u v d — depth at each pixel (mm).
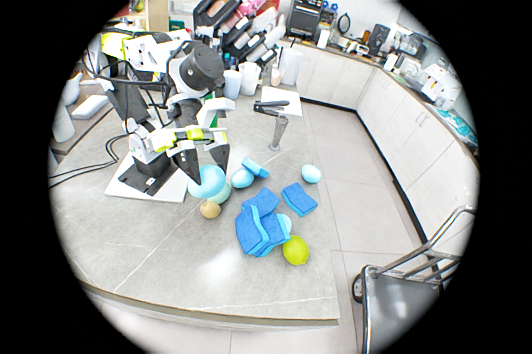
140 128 428
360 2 2748
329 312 392
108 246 395
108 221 434
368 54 3047
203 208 470
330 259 482
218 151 356
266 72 1363
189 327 966
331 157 2321
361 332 1081
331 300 411
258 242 410
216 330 985
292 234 513
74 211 425
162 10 1033
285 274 437
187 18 3069
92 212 438
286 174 669
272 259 457
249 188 595
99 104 737
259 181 623
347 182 2061
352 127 2994
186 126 297
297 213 560
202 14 976
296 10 2456
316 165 2160
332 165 2216
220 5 956
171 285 374
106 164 549
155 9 955
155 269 388
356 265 1416
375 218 1780
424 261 1526
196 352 883
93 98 749
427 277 998
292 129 883
